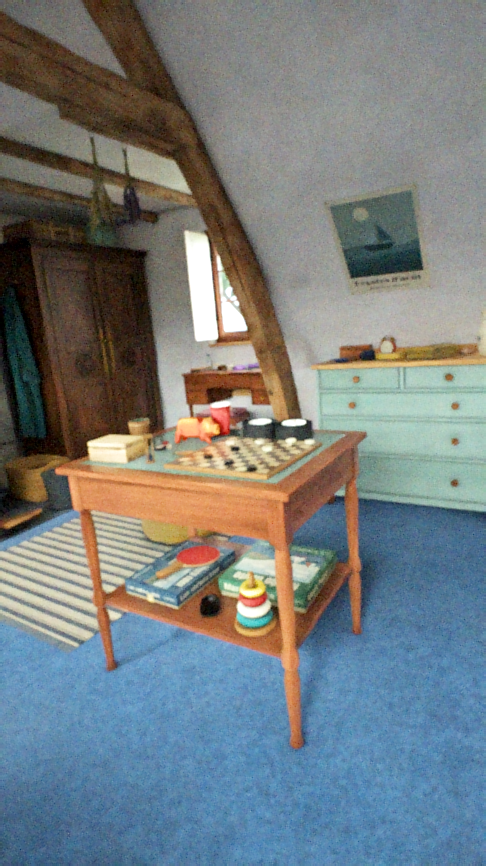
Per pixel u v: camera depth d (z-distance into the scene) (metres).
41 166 3.125
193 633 1.802
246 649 1.686
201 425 1.579
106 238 4.453
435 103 1.833
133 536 2.707
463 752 1.223
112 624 1.905
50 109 2.376
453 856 0.993
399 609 1.835
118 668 1.648
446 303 2.608
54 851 1.073
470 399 2.386
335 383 2.727
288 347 3.346
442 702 1.384
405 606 1.851
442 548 2.273
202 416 3.900
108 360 4.382
